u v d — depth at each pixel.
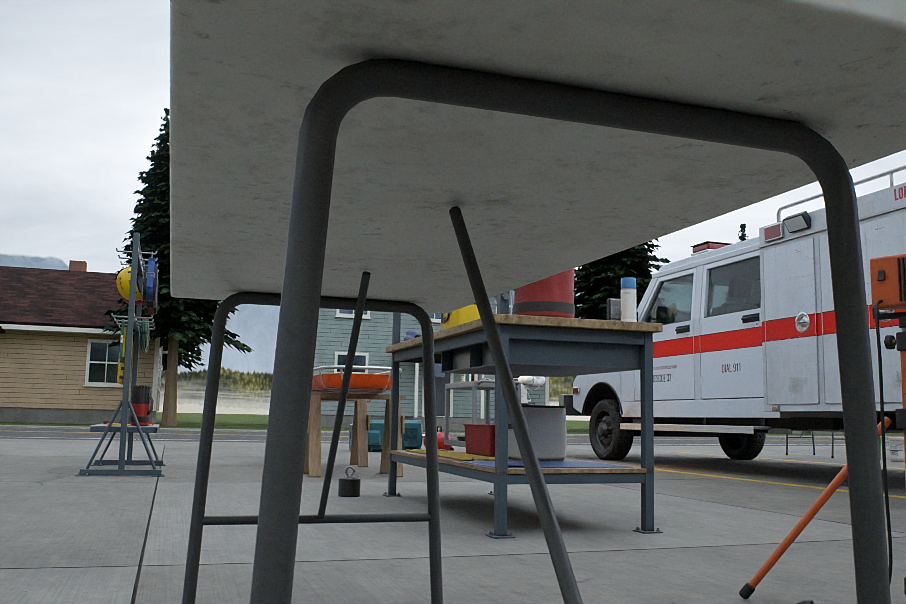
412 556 2.768
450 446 10.385
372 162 0.808
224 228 1.109
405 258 1.298
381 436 10.693
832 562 2.749
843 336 0.666
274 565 0.500
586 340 3.466
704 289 8.025
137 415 5.991
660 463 9.047
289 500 0.508
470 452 4.600
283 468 0.509
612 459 9.592
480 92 0.581
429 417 1.763
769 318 6.735
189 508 3.991
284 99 0.649
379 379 6.187
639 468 3.481
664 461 9.503
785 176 0.825
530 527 3.563
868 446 0.651
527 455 0.719
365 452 7.547
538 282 3.468
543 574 2.488
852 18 0.503
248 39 0.544
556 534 0.665
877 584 0.639
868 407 0.654
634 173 0.827
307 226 0.531
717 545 3.113
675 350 8.378
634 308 3.593
